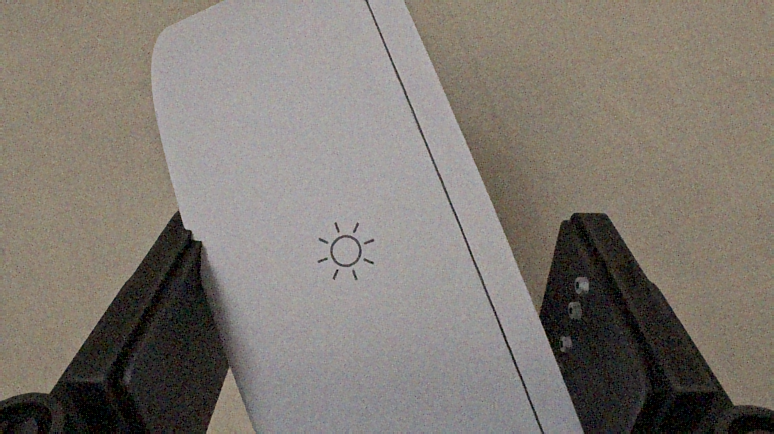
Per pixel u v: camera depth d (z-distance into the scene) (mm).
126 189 252
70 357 248
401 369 78
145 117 254
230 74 89
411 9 239
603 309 71
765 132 212
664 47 221
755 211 210
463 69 233
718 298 209
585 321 78
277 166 83
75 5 266
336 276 79
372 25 85
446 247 77
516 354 76
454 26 236
